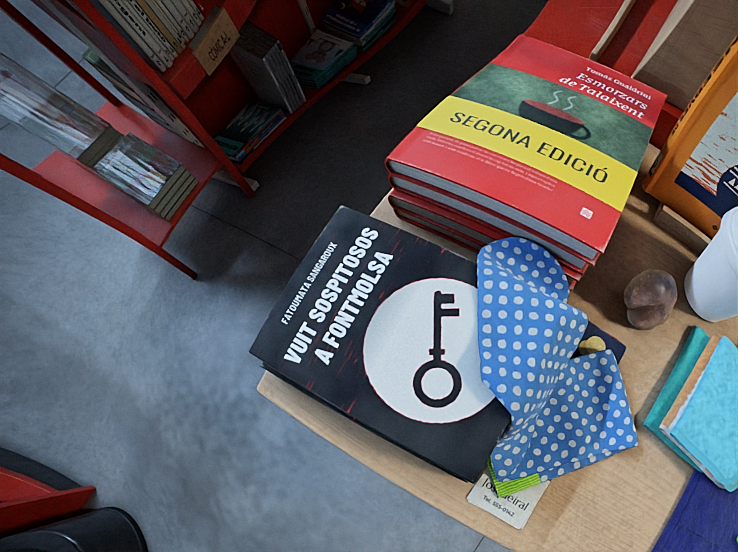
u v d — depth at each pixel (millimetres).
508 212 257
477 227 291
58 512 1112
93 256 1327
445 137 251
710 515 303
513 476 309
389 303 270
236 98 1117
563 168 246
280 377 295
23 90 915
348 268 274
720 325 330
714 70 206
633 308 310
